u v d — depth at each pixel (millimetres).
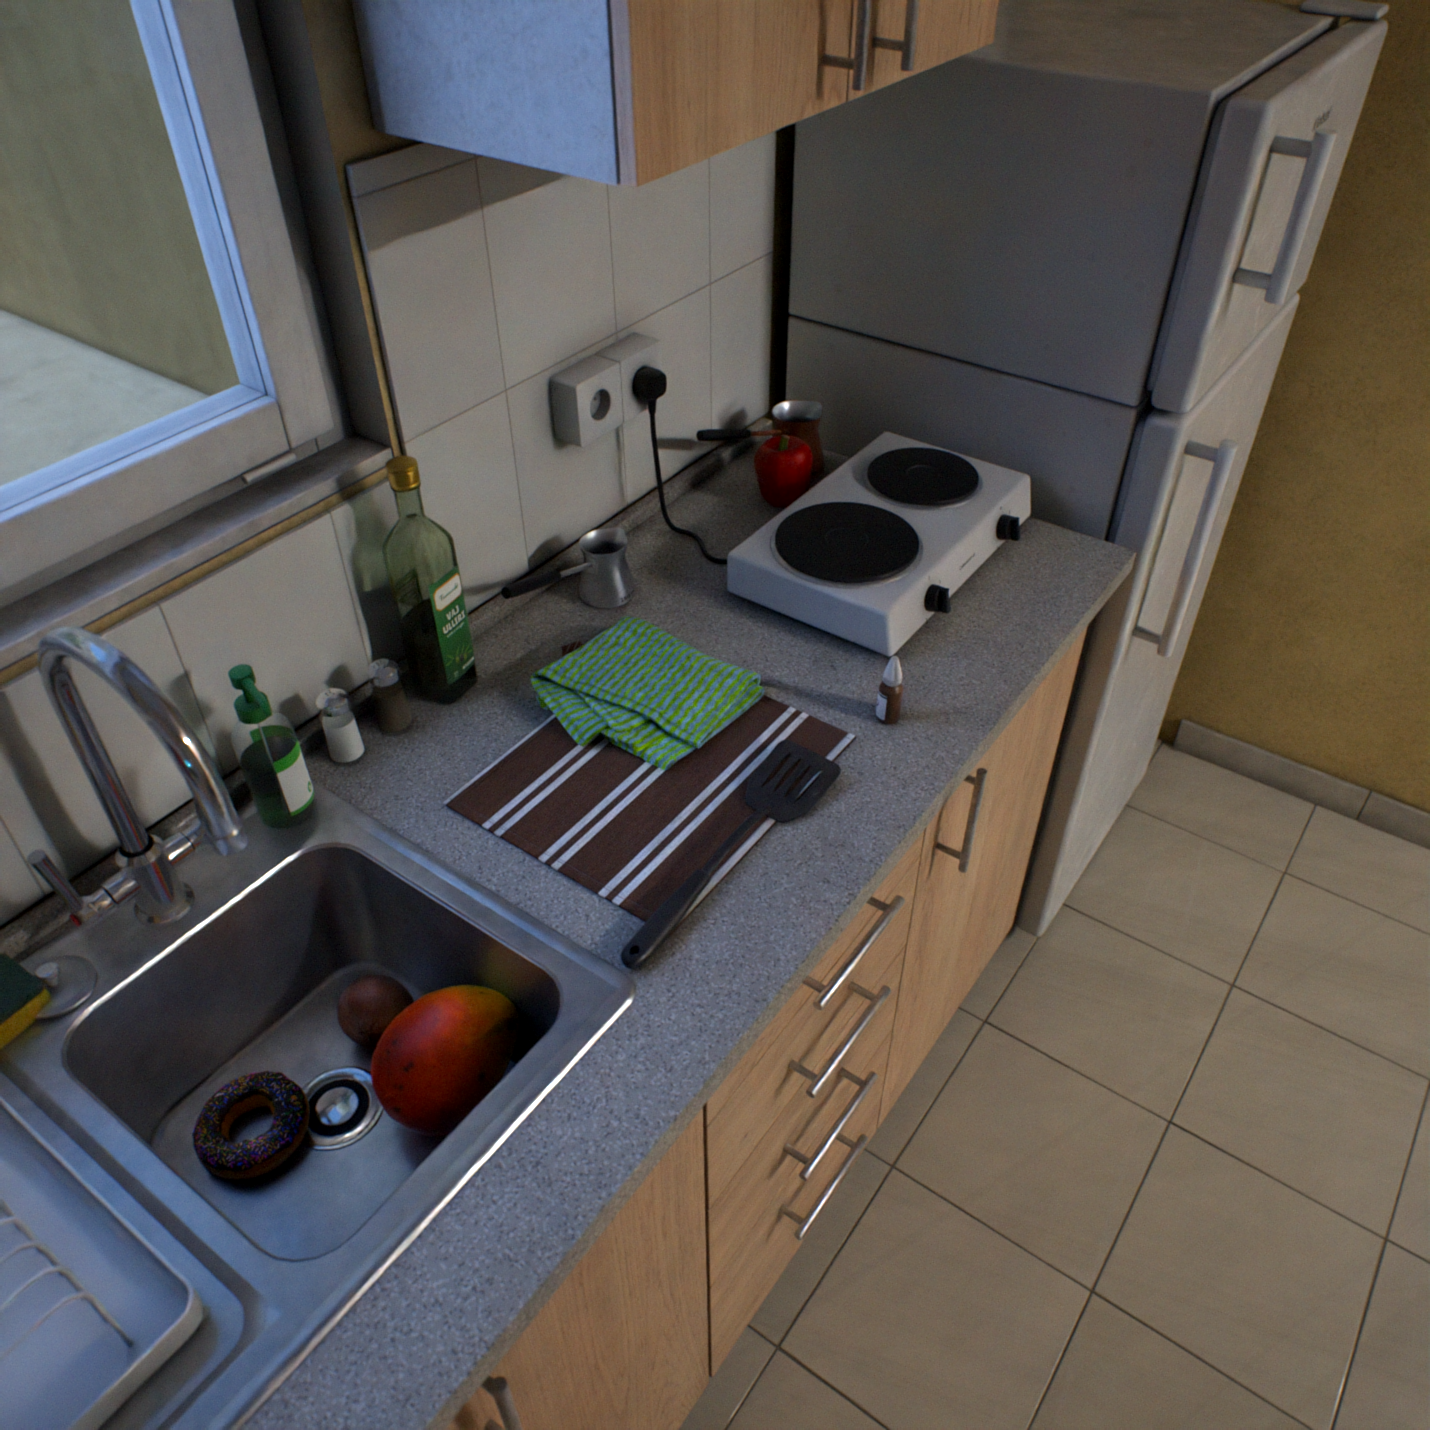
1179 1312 1686
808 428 1671
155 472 1072
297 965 1208
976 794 1350
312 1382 792
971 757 1270
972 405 1633
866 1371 1628
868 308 1648
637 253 1435
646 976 1046
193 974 1100
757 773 1225
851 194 1569
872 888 1149
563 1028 1002
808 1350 1649
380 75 1034
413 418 1238
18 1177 902
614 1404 1229
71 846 1093
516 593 1316
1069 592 1498
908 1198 1817
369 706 1321
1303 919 2232
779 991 1034
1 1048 987
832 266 1645
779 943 1073
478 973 1135
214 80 980
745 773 1241
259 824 1187
